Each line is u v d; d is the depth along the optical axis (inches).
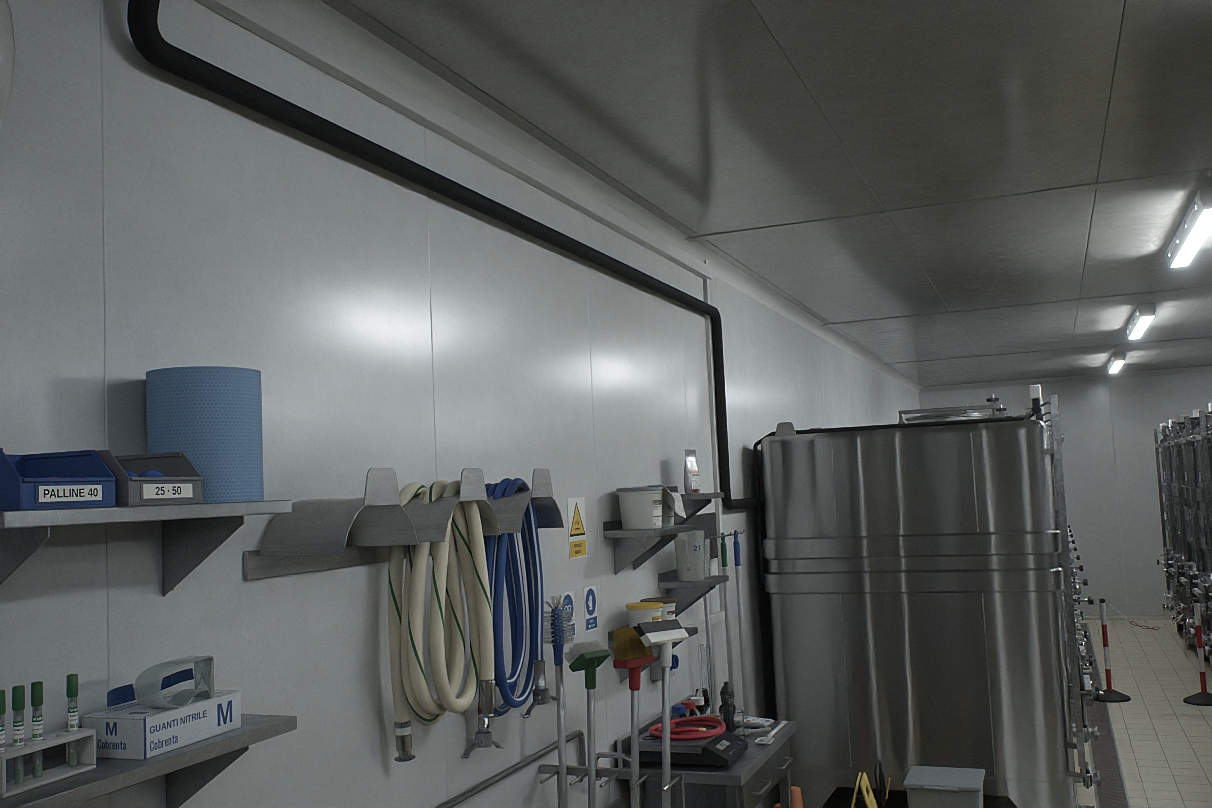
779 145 149.39
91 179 77.74
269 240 95.35
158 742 70.08
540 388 144.32
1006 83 129.54
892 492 222.54
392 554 105.58
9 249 71.12
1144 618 527.00
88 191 77.42
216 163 89.82
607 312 168.61
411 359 115.39
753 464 244.55
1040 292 282.85
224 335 89.25
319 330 101.04
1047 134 149.95
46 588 71.89
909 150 154.41
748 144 148.33
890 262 234.31
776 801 242.27
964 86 129.90
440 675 103.05
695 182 165.71
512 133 138.37
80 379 75.62
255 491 78.78
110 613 76.58
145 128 82.85
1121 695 346.30
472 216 130.20
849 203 182.56
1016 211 193.54
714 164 156.86
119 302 79.31
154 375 77.20
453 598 111.68
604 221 167.64
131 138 81.48
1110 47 119.90
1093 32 115.55
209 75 85.85
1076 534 540.83
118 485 68.32
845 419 359.59
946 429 219.55
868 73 124.32
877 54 118.86
